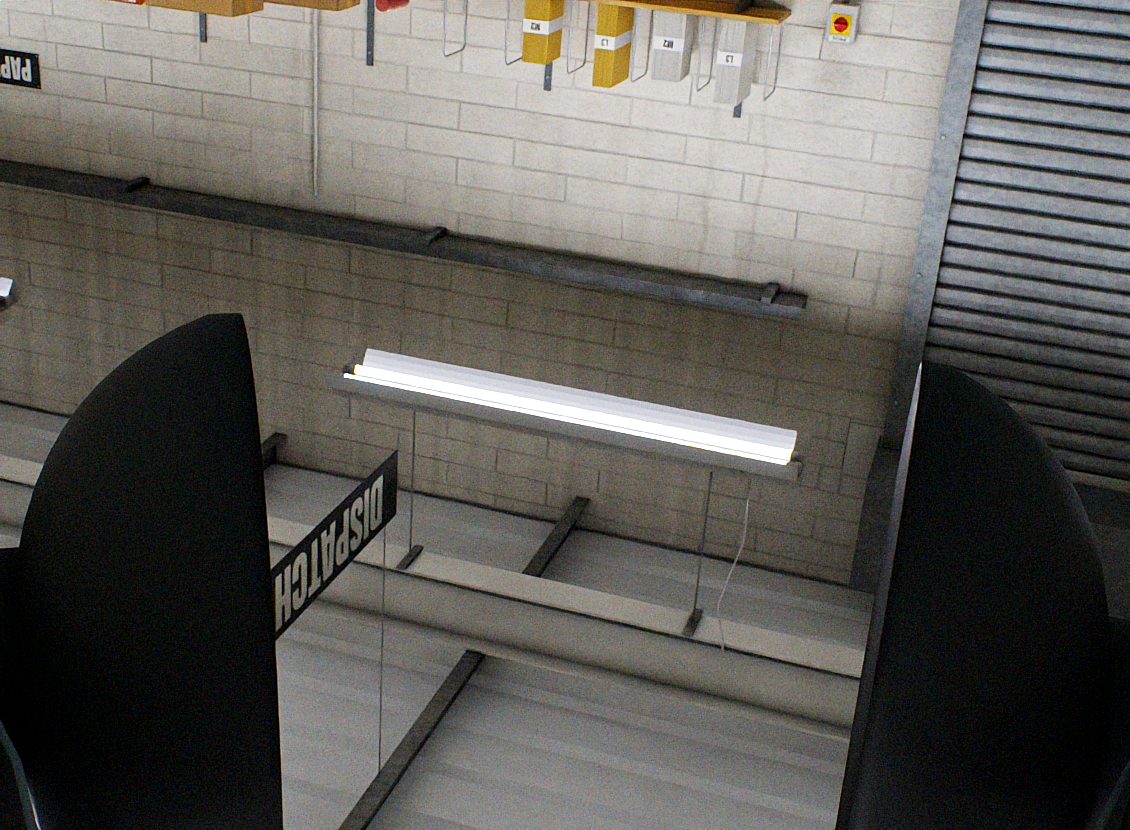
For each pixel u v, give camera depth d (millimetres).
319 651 5212
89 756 70
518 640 4988
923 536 71
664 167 5451
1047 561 74
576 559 5950
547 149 5564
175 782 68
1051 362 5226
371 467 6351
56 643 71
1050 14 4799
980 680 70
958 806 69
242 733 67
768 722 4728
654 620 4761
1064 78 4871
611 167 5514
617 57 5138
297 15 5670
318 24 5660
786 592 5776
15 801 71
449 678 4828
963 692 69
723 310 5591
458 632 5053
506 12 5151
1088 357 5179
